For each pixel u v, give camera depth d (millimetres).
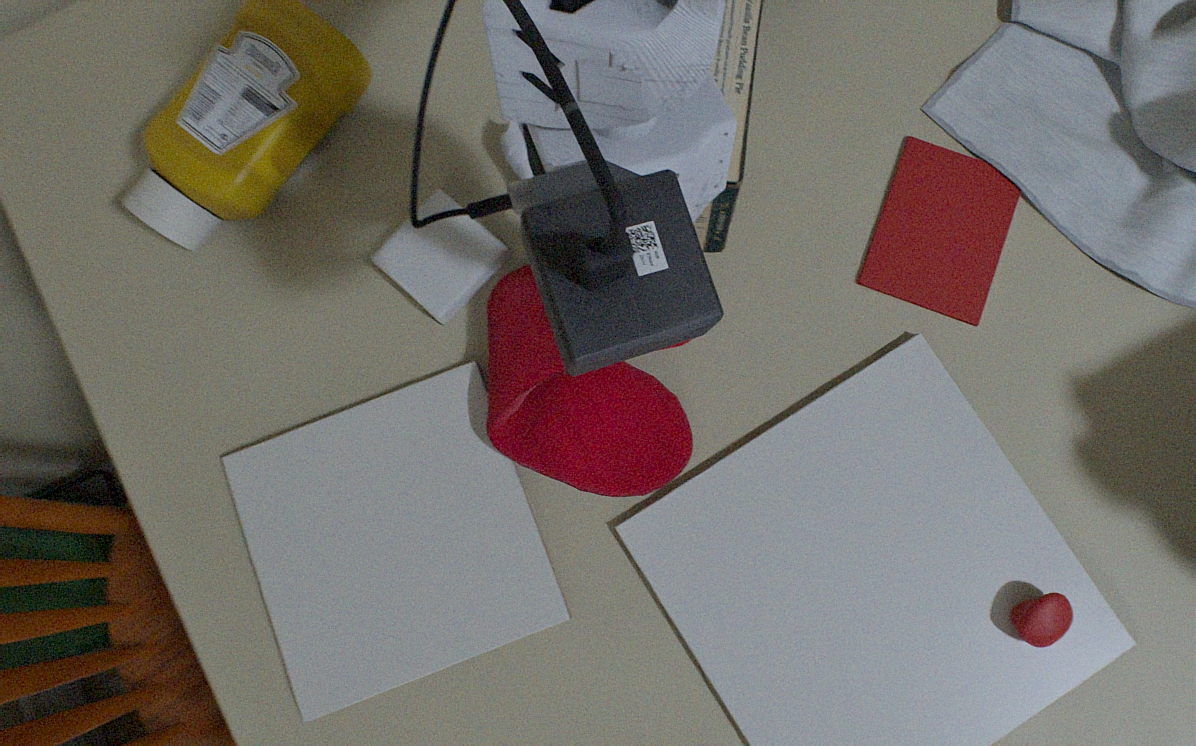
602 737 386
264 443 402
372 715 388
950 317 415
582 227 185
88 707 611
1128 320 413
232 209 400
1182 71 406
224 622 396
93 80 440
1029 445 404
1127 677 387
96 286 422
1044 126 422
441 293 405
